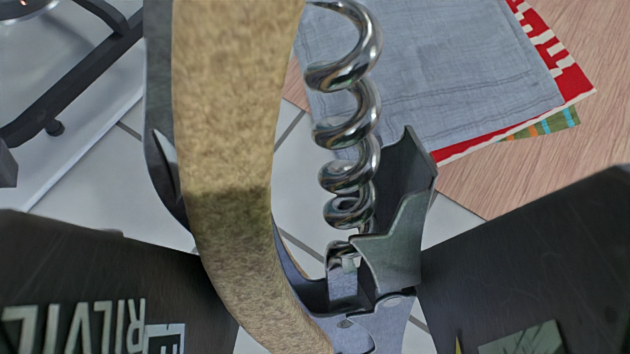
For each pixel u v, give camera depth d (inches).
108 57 10.44
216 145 2.16
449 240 3.16
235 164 2.29
